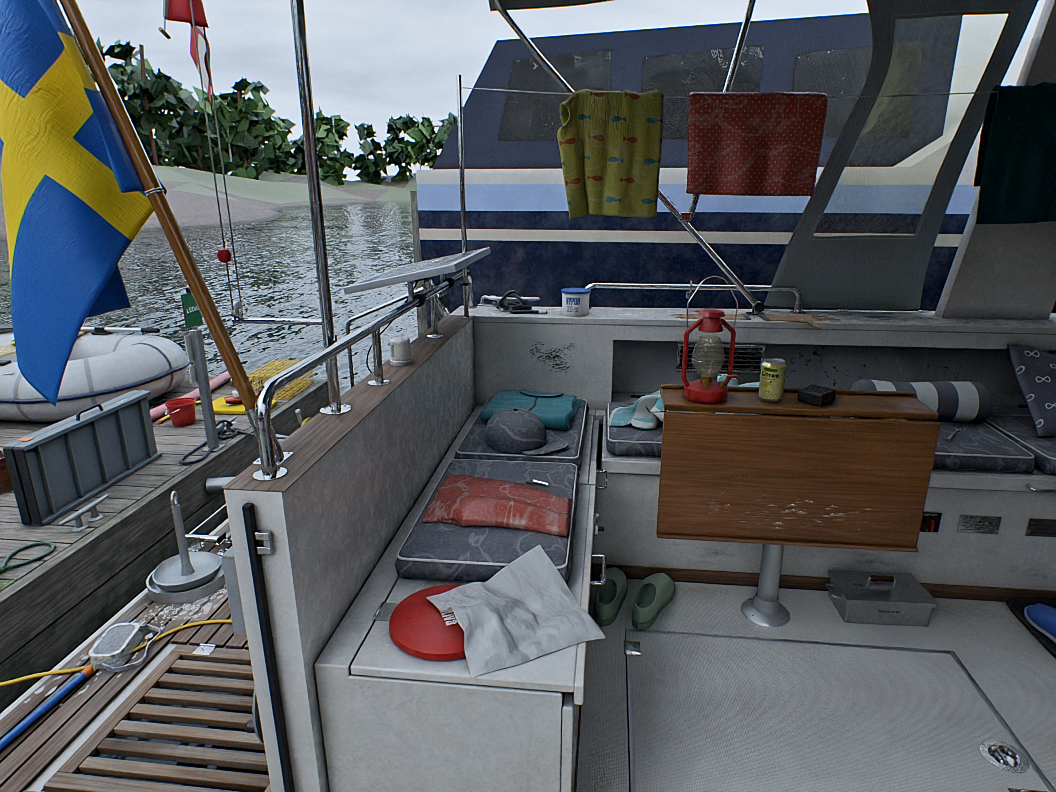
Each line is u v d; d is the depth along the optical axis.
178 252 1.105
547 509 1.596
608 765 1.542
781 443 1.823
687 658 1.893
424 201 3.370
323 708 1.254
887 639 1.970
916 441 1.778
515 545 1.500
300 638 1.173
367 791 1.306
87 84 1.027
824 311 2.665
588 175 2.299
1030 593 2.125
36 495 2.626
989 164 2.142
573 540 1.654
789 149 2.200
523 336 2.581
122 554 2.709
